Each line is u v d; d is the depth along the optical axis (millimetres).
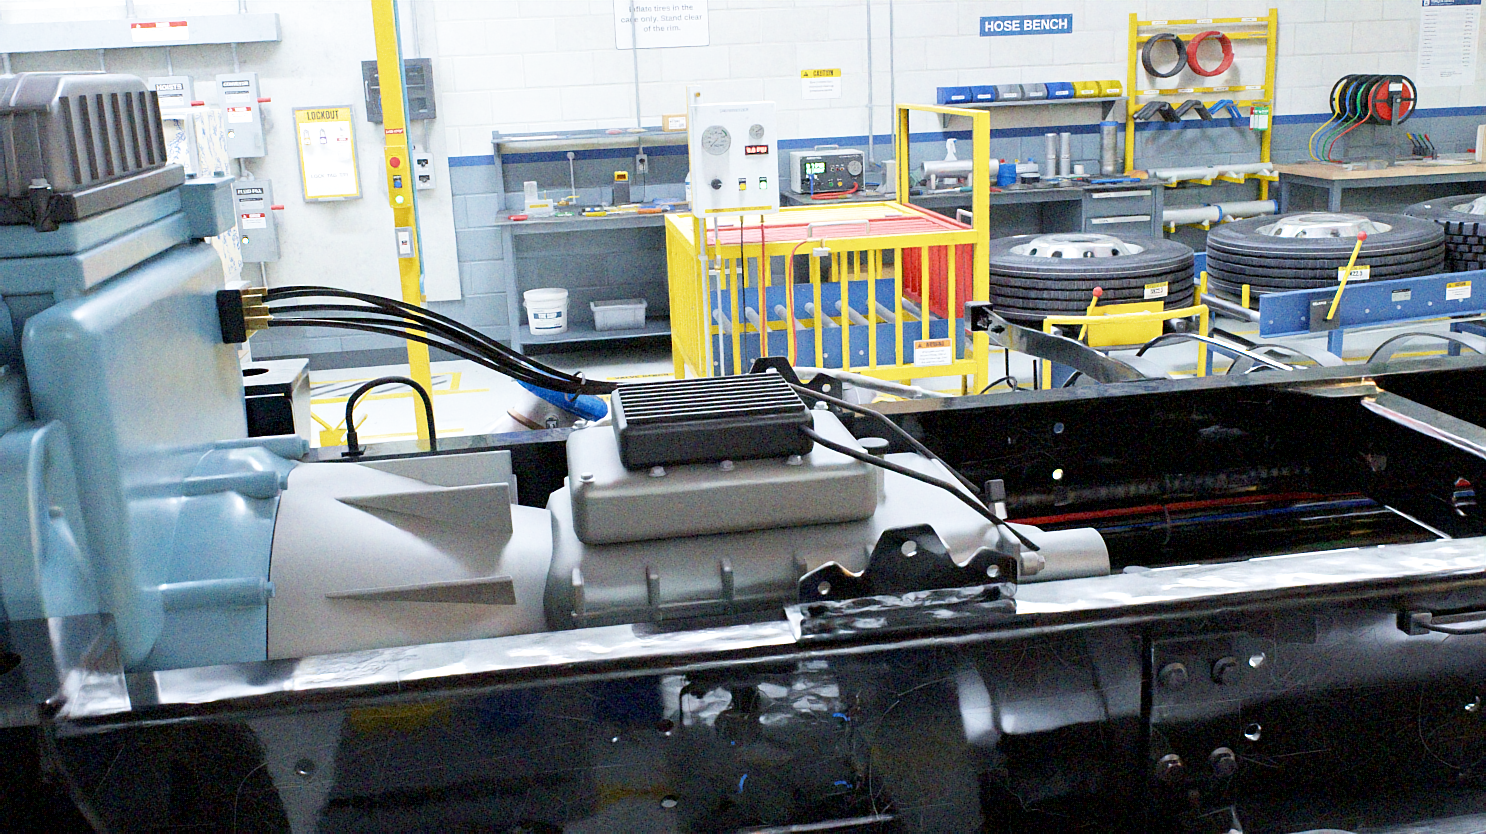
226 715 1188
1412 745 1396
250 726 1192
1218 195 8680
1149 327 5692
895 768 1296
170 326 1476
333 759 1212
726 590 1486
